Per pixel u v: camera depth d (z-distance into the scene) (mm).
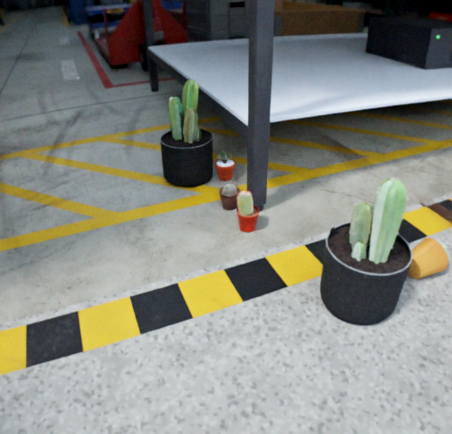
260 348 620
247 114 911
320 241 861
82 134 1460
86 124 1556
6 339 631
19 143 1406
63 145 1370
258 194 939
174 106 996
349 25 2549
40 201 1032
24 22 6630
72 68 2565
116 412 524
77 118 1628
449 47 1359
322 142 1347
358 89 1104
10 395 540
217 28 2246
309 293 725
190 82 1004
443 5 3893
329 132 1429
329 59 1490
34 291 735
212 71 1311
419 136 1398
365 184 1084
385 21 1490
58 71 2506
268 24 732
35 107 1802
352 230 638
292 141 1354
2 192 1081
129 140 1390
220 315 683
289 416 517
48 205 1014
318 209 975
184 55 1585
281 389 555
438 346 605
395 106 1710
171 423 512
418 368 572
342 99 1015
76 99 1885
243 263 803
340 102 991
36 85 2195
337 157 1239
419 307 682
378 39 1555
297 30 2421
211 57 1532
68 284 753
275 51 1637
